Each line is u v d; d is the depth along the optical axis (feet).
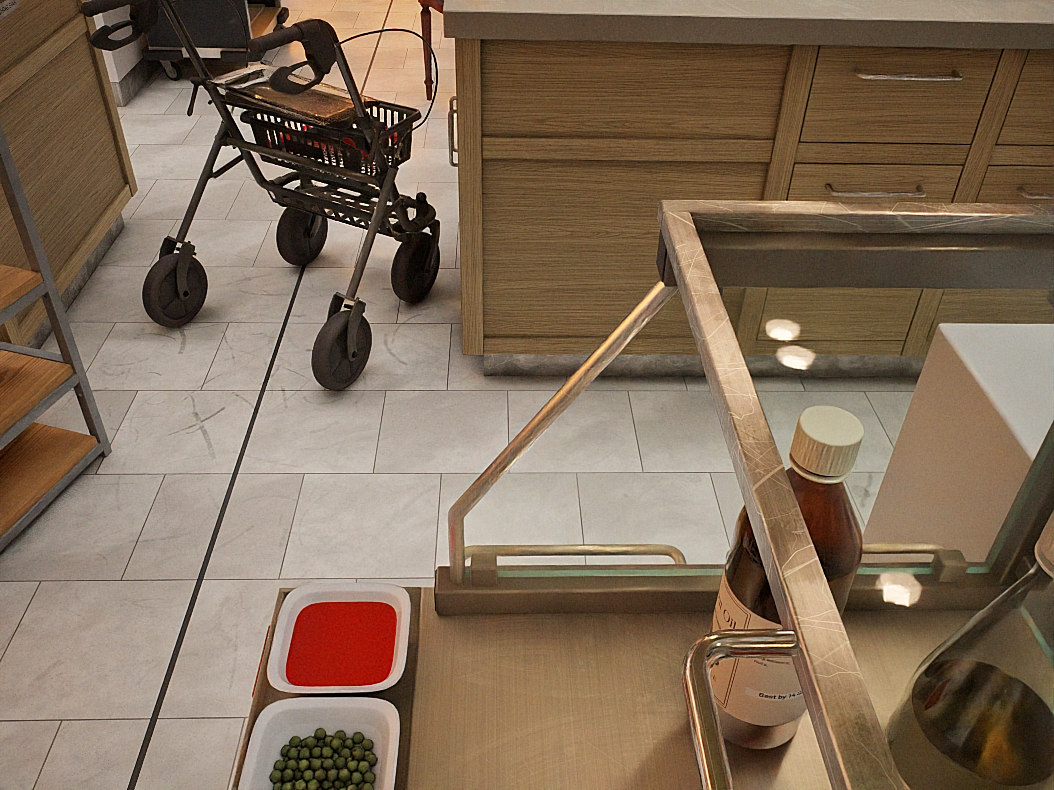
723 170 6.369
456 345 7.885
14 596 5.609
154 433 6.855
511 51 5.818
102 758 4.787
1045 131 6.234
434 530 6.149
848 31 5.706
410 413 7.130
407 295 8.163
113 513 6.188
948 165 6.371
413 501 6.362
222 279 8.642
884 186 6.444
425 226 7.846
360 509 6.285
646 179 6.391
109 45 6.451
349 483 6.487
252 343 7.822
